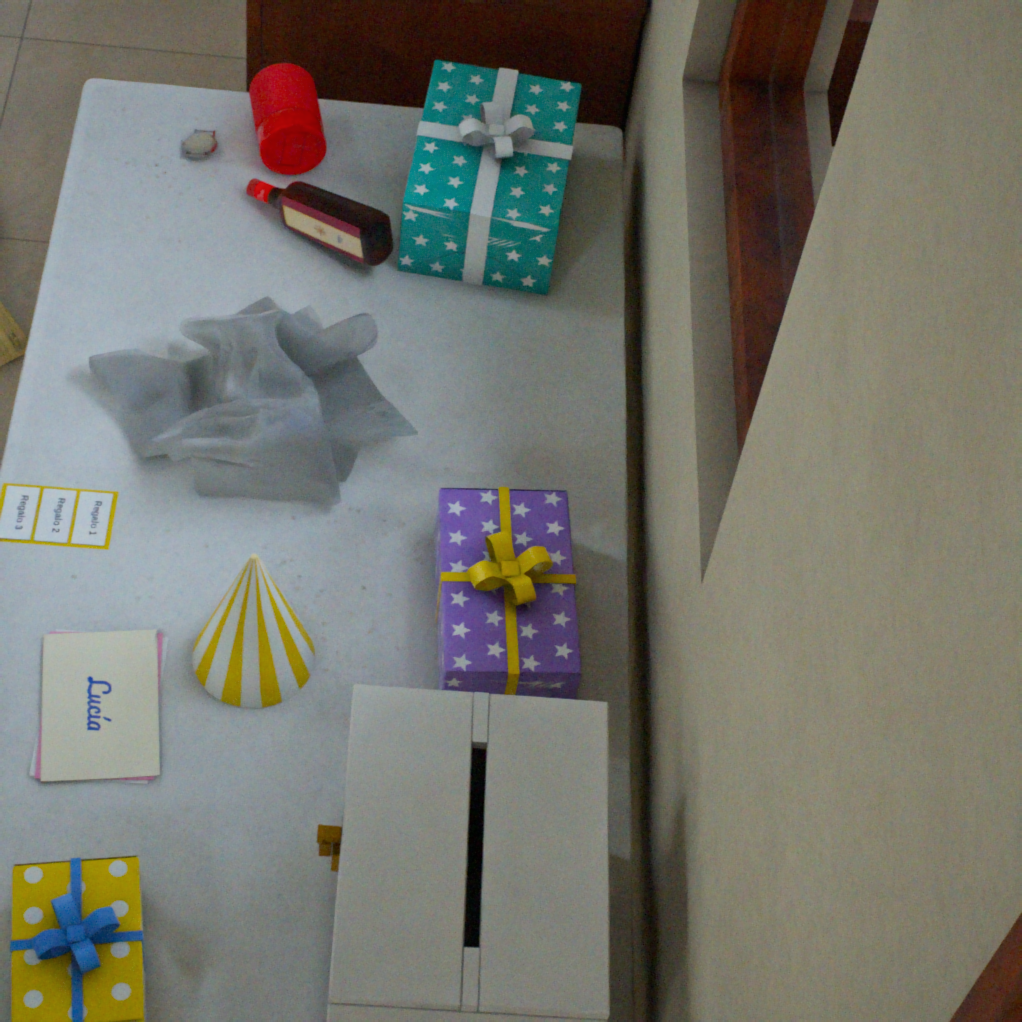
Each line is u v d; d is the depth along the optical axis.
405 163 2.274
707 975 1.501
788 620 1.313
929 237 1.041
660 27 2.236
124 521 1.950
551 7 2.340
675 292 1.954
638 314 2.230
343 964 1.482
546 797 1.580
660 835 1.779
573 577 1.879
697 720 1.634
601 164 2.305
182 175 2.227
